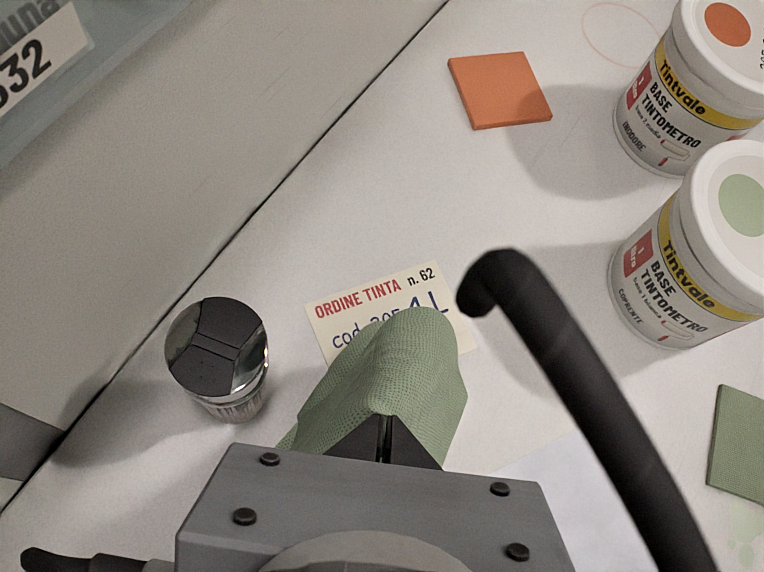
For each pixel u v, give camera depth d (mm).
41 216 240
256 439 394
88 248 286
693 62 419
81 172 248
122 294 346
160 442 384
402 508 165
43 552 154
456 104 522
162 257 365
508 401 428
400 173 487
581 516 403
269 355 416
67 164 236
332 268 447
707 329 408
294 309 431
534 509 172
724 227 354
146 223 323
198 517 148
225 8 269
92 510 362
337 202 469
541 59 558
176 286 411
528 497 179
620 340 459
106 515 362
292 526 150
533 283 64
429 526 158
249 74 327
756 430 441
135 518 364
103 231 289
